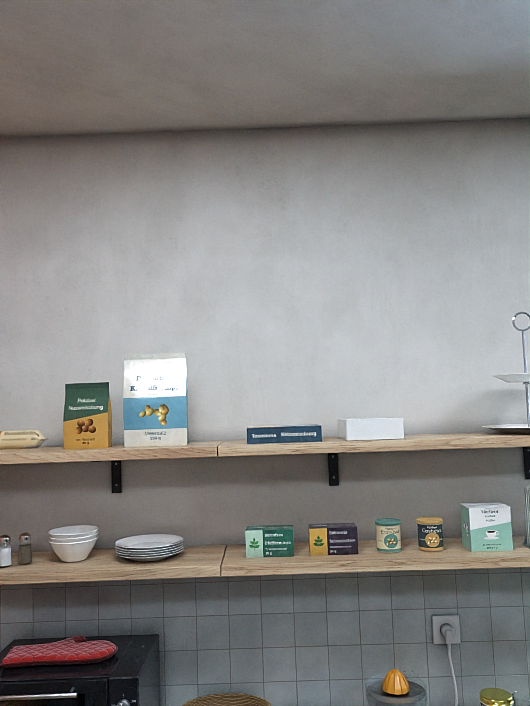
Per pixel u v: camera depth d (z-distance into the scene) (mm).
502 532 1846
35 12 1497
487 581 2023
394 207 2128
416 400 2078
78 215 2133
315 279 2111
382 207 2128
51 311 2108
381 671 2004
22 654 1790
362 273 2112
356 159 2142
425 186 2133
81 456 1801
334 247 2119
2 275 2119
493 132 2146
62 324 2105
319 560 1794
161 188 2138
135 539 1966
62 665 1773
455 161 2139
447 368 2086
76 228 2129
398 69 1804
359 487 2058
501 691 1750
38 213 2134
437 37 1654
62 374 2092
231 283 2112
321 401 2080
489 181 2133
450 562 1772
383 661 2006
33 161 2148
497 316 2098
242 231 2125
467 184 2133
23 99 1904
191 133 2152
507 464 2060
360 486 2058
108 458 1800
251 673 2006
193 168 2143
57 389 2088
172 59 1712
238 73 1794
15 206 2136
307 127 2151
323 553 1852
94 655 1774
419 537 1878
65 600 2026
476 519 1849
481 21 1592
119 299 2110
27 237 2128
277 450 1799
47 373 2092
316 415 2076
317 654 2009
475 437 1799
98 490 2062
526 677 2000
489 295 2103
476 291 2105
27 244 2126
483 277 2108
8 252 2124
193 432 2075
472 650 2007
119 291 2112
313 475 2062
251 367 2090
